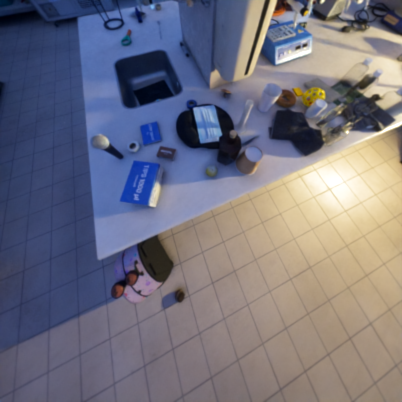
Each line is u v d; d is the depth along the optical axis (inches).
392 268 47.33
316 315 42.55
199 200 21.90
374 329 41.52
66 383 36.88
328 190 57.33
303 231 51.39
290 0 27.80
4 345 39.42
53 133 66.44
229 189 22.62
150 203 19.23
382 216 53.69
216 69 25.92
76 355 38.83
